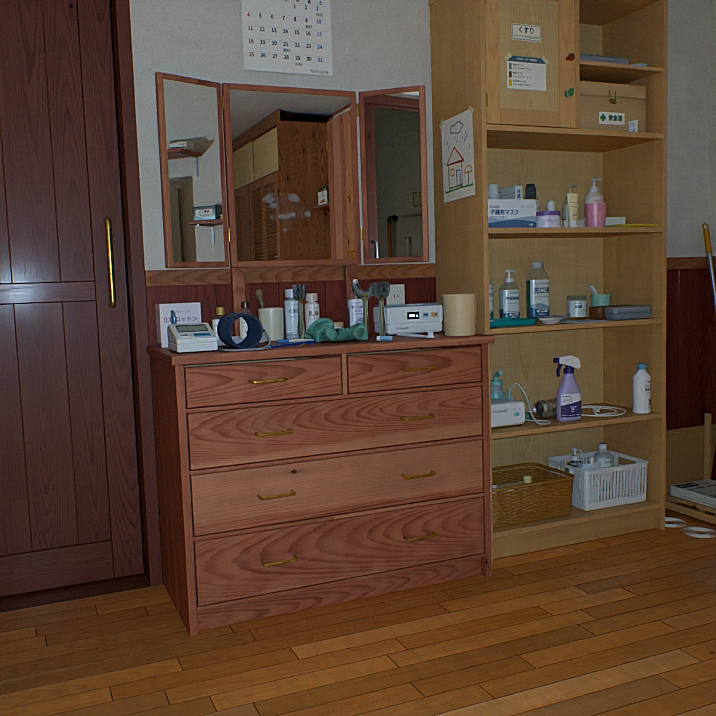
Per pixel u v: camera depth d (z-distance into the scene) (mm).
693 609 2215
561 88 2586
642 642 2028
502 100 2511
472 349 2419
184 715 1755
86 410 2514
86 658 2041
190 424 2102
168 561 2404
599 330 3109
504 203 2565
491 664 1940
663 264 2806
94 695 1854
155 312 2462
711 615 2173
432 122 2763
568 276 3032
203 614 2183
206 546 2145
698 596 2302
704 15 3223
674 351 3290
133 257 2420
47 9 2381
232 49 2498
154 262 2457
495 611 2246
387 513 2350
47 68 2393
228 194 2460
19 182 2388
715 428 3271
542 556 2672
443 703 1769
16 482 2450
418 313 2537
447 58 2641
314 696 1817
